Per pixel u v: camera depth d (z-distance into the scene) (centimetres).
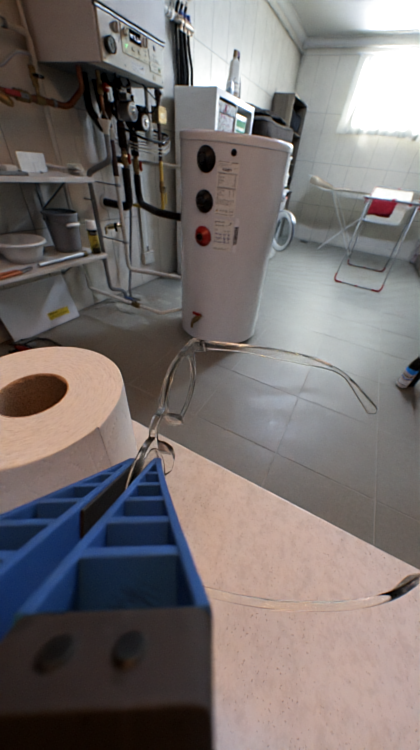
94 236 159.2
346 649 16.6
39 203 156.7
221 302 161.3
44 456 13.0
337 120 408.7
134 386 147.2
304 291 292.7
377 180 425.2
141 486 9.6
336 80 386.5
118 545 6.7
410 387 172.1
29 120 138.7
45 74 137.7
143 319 207.2
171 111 217.6
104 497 9.2
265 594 18.3
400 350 209.4
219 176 121.3
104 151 180.1
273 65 330.9
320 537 21.5
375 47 354.3
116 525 6.7
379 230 458.9
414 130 375.1
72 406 15.6
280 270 344.9
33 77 124.3
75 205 175.9
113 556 5.3
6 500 14.0
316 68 389.1
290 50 355.1
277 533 21.5
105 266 203.8
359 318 250.1
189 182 130.5
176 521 6.7
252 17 264.0
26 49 128.0
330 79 388.7
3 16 117.6
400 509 106.6
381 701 15.0
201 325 175.0
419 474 120.5
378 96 372.6
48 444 13.5
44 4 116.6
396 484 115.3
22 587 5.3
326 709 14.6
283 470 115.1
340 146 423.2
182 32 190.0
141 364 163.0
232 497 23.4
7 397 16.6
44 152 149.7
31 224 157.0
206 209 130.2
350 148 419.2
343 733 14.0
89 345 173.1
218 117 205.9
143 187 218.3
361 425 141.0
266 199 131.2
